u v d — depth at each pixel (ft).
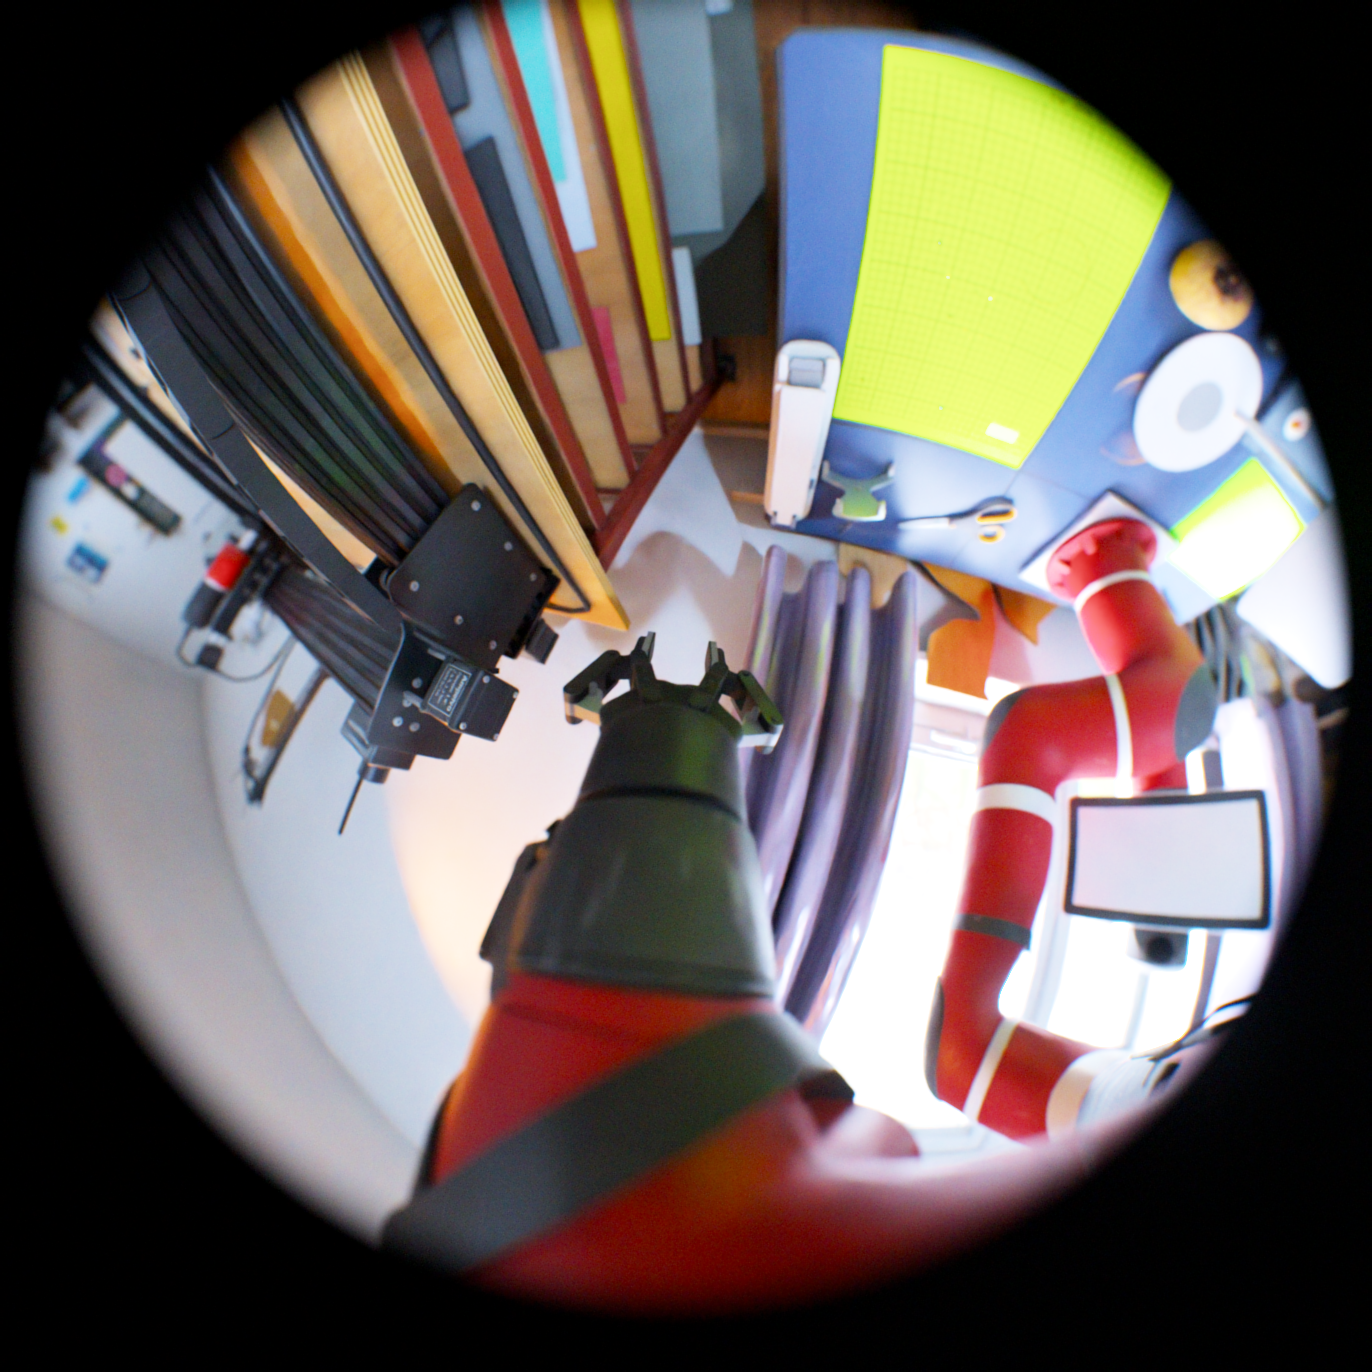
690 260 1.596
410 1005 1.143
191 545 3.129
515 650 1.236
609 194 0.791
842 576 2.227
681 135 0.788
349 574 0.482
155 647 2.544
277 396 0.298
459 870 1.613
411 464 0.655
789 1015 0.902
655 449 2.008
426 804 1.848
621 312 1.368
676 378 2.173
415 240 0.267
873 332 0.830
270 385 0.279
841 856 1.237
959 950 0.597
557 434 1.147
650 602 2.361
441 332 0.453
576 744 1.933
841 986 0.774
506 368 0.948
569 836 0.273
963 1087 0.280
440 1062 0.947
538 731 2.009
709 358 2.342
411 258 0.297
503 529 0.986
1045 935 1.134
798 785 1.141
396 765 0.776
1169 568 0.742
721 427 3.394
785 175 0.462
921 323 0.723
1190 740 0.360
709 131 0.745
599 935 0.176
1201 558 0.557
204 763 2.308
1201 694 0.357
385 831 1.770
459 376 0.558
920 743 2.043
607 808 0.287
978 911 0.639
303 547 0.378
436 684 0.745
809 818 1.146
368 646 0.861
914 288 0.633
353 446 0.491
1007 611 1.826
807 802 1.432
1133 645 0.683
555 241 0.704
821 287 0.764
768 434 3.235
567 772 1.855
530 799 1.799
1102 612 0.864
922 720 2.094
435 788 1.899
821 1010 0.745
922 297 0.646
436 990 1.215
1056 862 1.357
